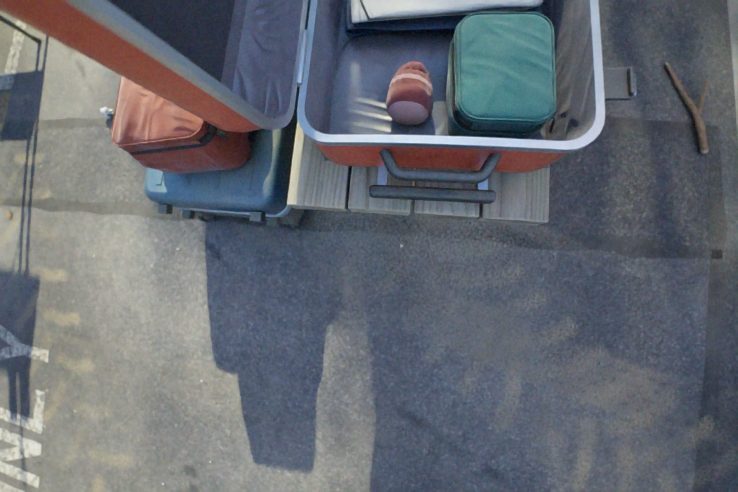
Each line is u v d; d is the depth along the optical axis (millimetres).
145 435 941
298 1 309
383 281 848
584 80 276
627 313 731
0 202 1152
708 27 744
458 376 793
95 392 989
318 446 841
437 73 376
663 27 766
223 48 286
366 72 392
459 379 792
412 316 827
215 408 904
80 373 1007
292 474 847
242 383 895
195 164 574
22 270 1097
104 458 963
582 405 732
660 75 759
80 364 1010
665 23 765
